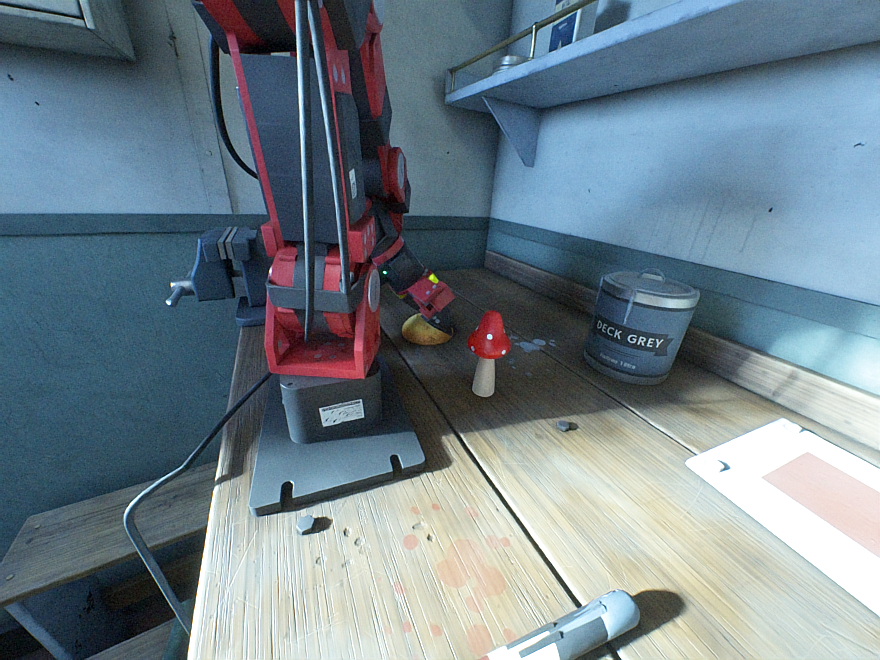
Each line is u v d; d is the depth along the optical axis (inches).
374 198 15.35
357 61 9.51
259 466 9.57
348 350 11.15
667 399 14.74
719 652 6.52
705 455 11.22
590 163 22.84
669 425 13.07
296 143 7.82
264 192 8.53
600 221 22.81
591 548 8.37
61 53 17.33
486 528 8.67
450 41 26.13
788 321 14.76
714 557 8.31
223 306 26.14
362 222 9.71
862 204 12.32
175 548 32.73
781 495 9.83
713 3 10.46
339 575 7.41
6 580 20.32
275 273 9.07
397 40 24.43
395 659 6.15
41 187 18.96
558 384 15.36
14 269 19.75
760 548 8.59
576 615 6.48
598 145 22.08
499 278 31.90
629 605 6.63
